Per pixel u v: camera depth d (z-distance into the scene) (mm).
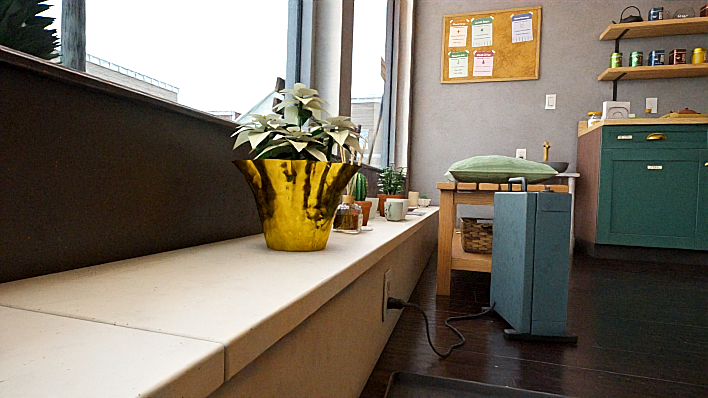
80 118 459
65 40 3318
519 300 1011
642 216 2378
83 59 3411
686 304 1430
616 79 2838
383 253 774
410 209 2135
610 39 2874
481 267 1414
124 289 375
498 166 1422
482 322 1147
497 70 3095
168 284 400
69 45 3323
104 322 289
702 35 2717
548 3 2995
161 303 335
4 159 385
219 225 733
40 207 420
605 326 1150
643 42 2818
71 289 369
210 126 695
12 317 289
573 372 838
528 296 999
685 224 2315
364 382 743
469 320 1161
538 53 3003
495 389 711
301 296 378
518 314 1014
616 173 2416
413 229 1257
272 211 623
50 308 312
